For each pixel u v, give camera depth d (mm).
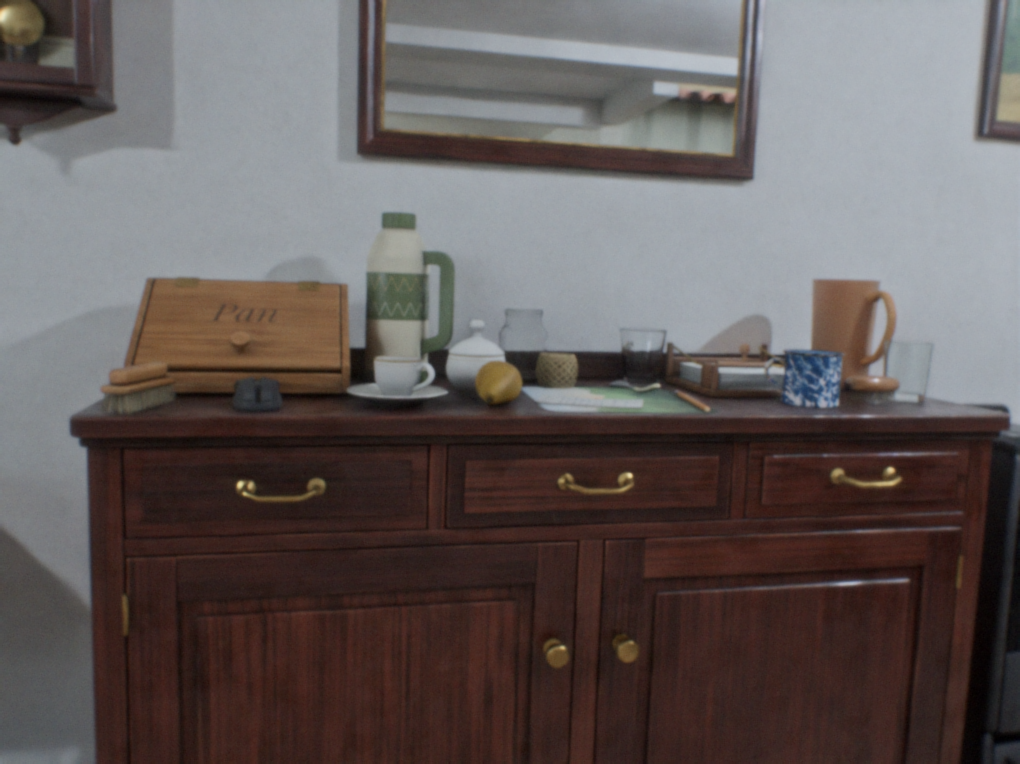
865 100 1602
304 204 1400
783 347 1628
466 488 1072
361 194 1419
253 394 1013
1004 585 1456
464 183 1454
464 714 1116
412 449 1054
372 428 1019
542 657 1128
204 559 1015
